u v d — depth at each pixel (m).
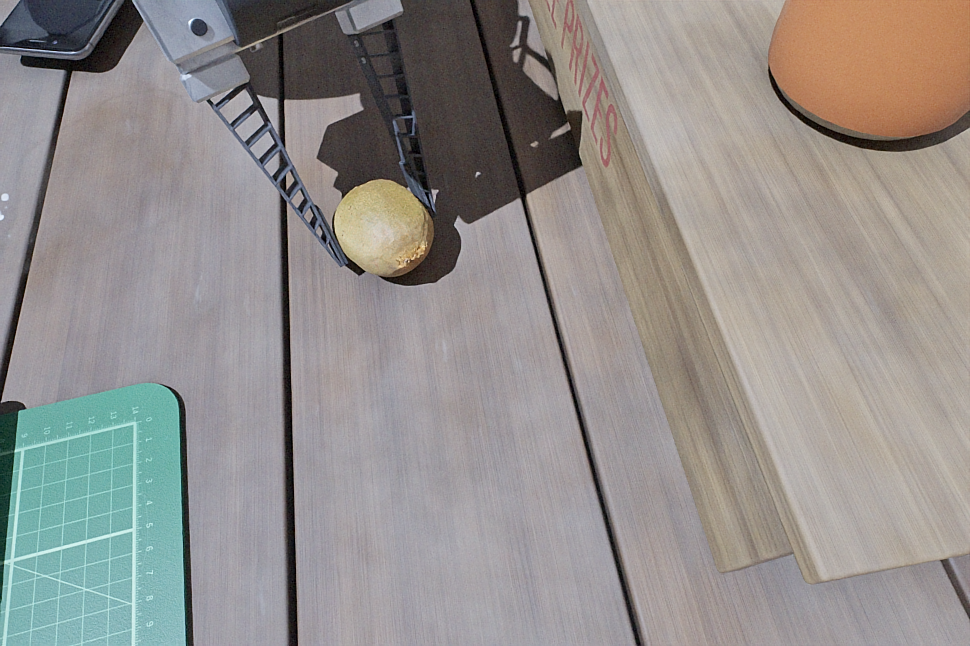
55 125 0.385
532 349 0.310
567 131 0.382
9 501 0.269
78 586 0.253
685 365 0.249
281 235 0.345
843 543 0.171
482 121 0.386
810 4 0.218
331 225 0.346
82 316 0.318
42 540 0.262
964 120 0.250
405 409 0.294
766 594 0.256
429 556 0.262
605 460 0.283
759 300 0.208
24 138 0.377
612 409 0.295
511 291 0.326
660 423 0.291
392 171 0.366
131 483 0.273
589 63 0.312
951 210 0.227
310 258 0.336
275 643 0.246
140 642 0.243
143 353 0.308
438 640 0.247
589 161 0.337
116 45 0.419
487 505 0.273
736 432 0.214
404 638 0.247
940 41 0.195
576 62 0.333
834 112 0.230
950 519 0.174
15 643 0.243
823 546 0.170
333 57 0.414
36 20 0.402
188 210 0.351
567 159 0.371
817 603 0.254
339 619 0.251
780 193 0.231
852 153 0.241
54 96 0.395
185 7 0.227
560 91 0.375
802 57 0.228
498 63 0.412
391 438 0.287
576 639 0.248
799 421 0.188
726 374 0.204
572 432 0.289
